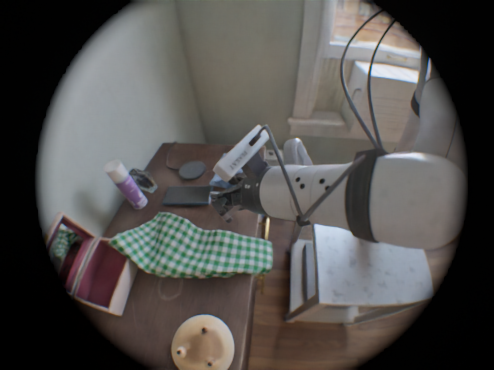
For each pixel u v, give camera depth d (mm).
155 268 423
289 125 1240
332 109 1233
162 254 442
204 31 882
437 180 98
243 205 287
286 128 1259
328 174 181
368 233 138
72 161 427
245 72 1022
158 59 745
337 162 1424
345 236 575
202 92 1136
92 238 442
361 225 142
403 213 112
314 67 938
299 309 693
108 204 560
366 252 536
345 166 169
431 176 102
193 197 589
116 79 542
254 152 247
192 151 765
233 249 459
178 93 952
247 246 474
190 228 497
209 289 417
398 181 118
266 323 1030
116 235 465
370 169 138
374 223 133
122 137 603
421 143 155
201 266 426
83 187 466
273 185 228
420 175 107
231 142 1400
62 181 400
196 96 1160
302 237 1397
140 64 642
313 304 509
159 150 779
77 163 442
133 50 592
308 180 195
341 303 448
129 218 553
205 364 274
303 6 756
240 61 981
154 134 784
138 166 698
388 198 122
